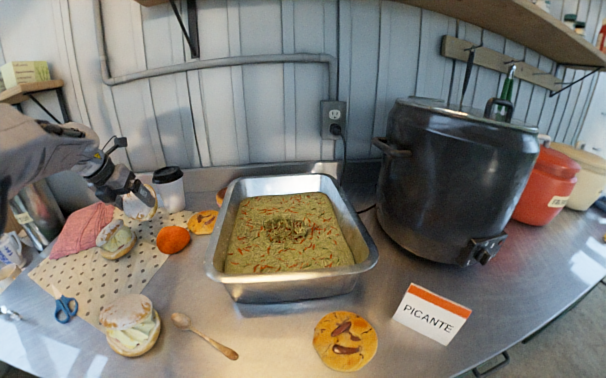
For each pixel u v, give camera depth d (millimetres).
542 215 384
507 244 387
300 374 225
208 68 537
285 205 510
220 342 264
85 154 279
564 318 707
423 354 226
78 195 679
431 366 207
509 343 198
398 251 422
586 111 647
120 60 485
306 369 231
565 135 718
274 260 348
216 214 540
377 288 345
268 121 628
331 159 702
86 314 264
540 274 287
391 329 271
